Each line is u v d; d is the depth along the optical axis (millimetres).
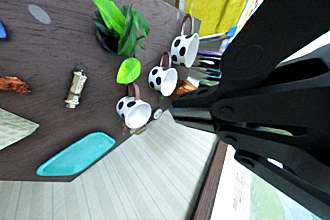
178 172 254
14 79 86
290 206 196
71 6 101
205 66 798
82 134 189
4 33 80
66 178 214
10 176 135
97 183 232
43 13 91
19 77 99
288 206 196
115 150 304
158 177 244
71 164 202
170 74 270
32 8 86
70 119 158
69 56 119
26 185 227
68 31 109
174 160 280
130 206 200
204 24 588
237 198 205
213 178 228
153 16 178
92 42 129
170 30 229
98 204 202
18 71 97
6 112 101
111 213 192
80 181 235
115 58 163
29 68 101
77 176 238
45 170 155
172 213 193
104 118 211
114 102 209
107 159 280
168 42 244
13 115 106
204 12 557
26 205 199
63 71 122
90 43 128
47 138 146
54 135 152
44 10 91
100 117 201
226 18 506
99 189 223
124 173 251
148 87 276
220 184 225
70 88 127
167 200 209
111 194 216
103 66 155
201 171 257
